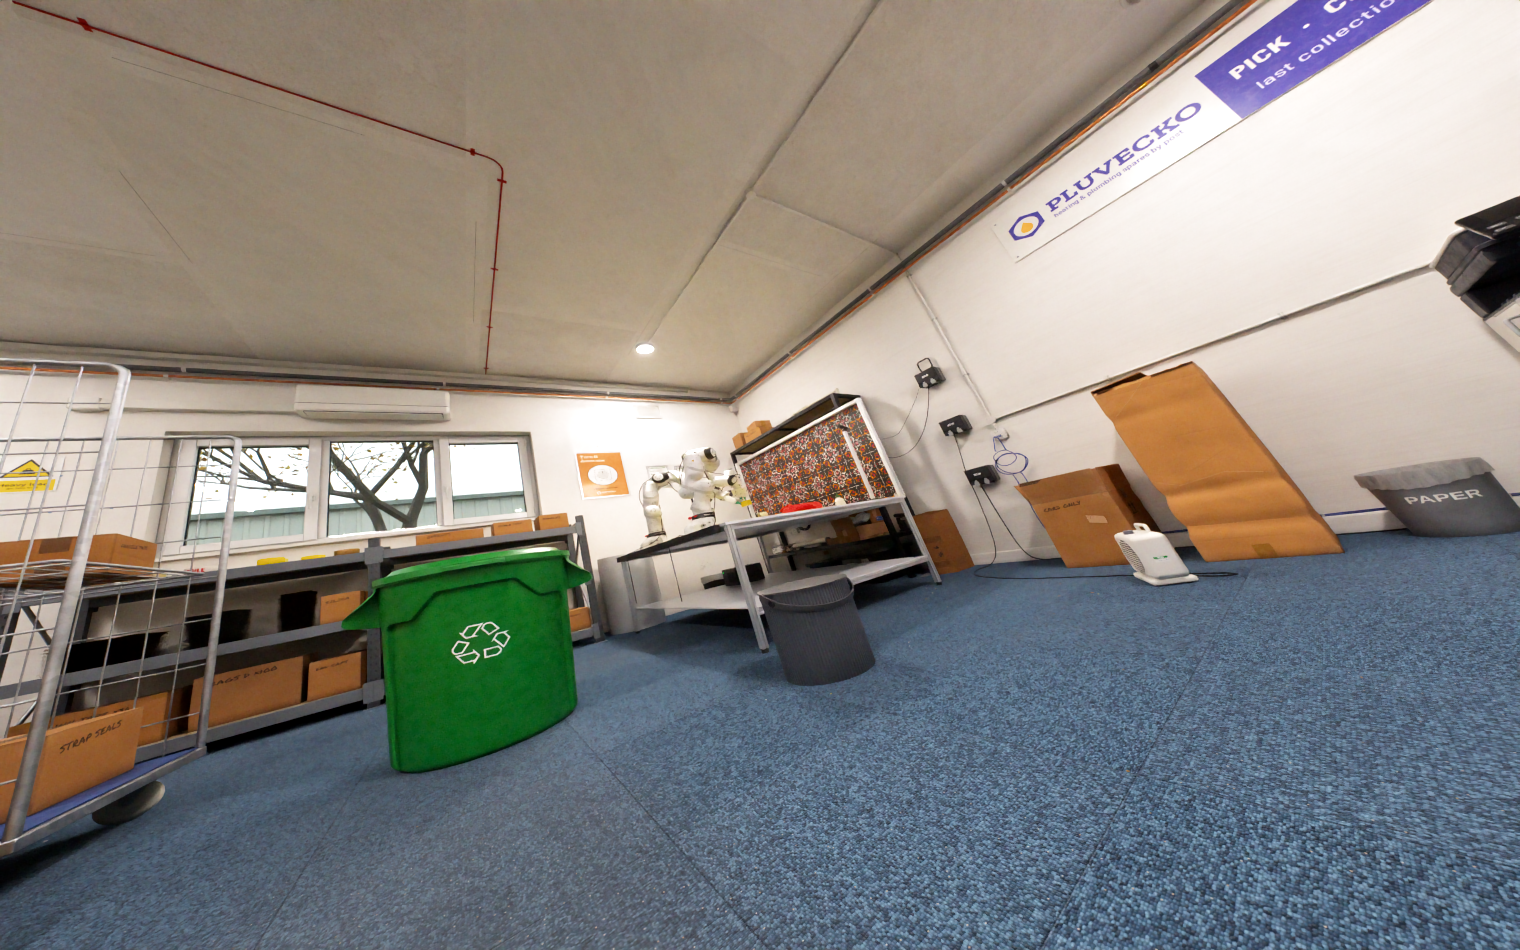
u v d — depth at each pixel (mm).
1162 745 644
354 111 1714
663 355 4189
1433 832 426
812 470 3337
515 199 2233
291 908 681
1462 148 1484
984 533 2915
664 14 1610
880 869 520
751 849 601
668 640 2455
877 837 575
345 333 2972
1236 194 1909
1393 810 459
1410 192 1568
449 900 624
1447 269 1368
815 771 768
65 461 2398
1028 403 2646
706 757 908
